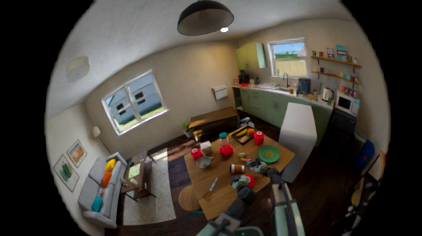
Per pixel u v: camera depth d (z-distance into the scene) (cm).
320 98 104.0
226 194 54.9
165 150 234.1
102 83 121.8
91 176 65.4
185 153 211.3
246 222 74.0
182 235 64.4
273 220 18.4
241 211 22.3
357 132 41.2
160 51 174.5
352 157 48.0
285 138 78.9
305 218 45.9
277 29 124.8
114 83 145.8
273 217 19.3
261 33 165.4
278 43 153.9
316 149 116.2
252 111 264.8
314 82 120.5
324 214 31.9
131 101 193.1
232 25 134.0
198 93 266.7
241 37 217.1
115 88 151.5
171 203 109.4
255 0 50.4
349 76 40.4
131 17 31.8
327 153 96.6
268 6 58.4
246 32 177.1
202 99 278.6
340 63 50.7
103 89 130.6
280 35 129.6
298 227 10.1
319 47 73.6
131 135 214.4
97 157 121.2
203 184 65.1
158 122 243.7
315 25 50.0
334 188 48.9
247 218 78.4
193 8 20.4
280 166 61.0
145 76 192.6
